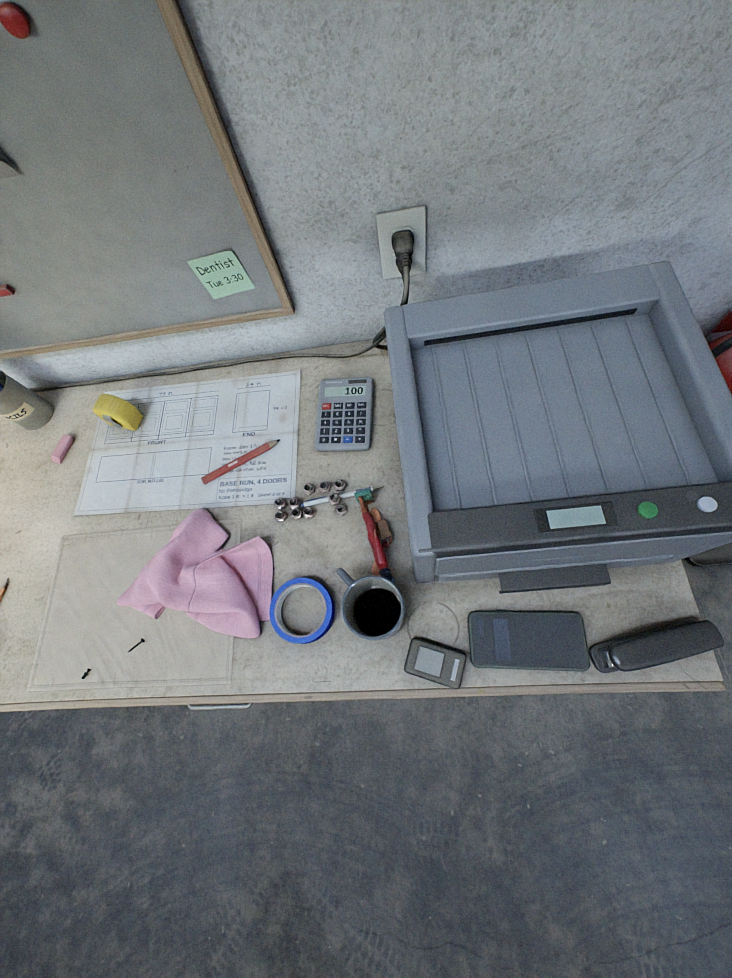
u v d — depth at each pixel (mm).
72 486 828
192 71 438
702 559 1274
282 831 1199
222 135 489
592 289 549
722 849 1047
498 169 553
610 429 506
